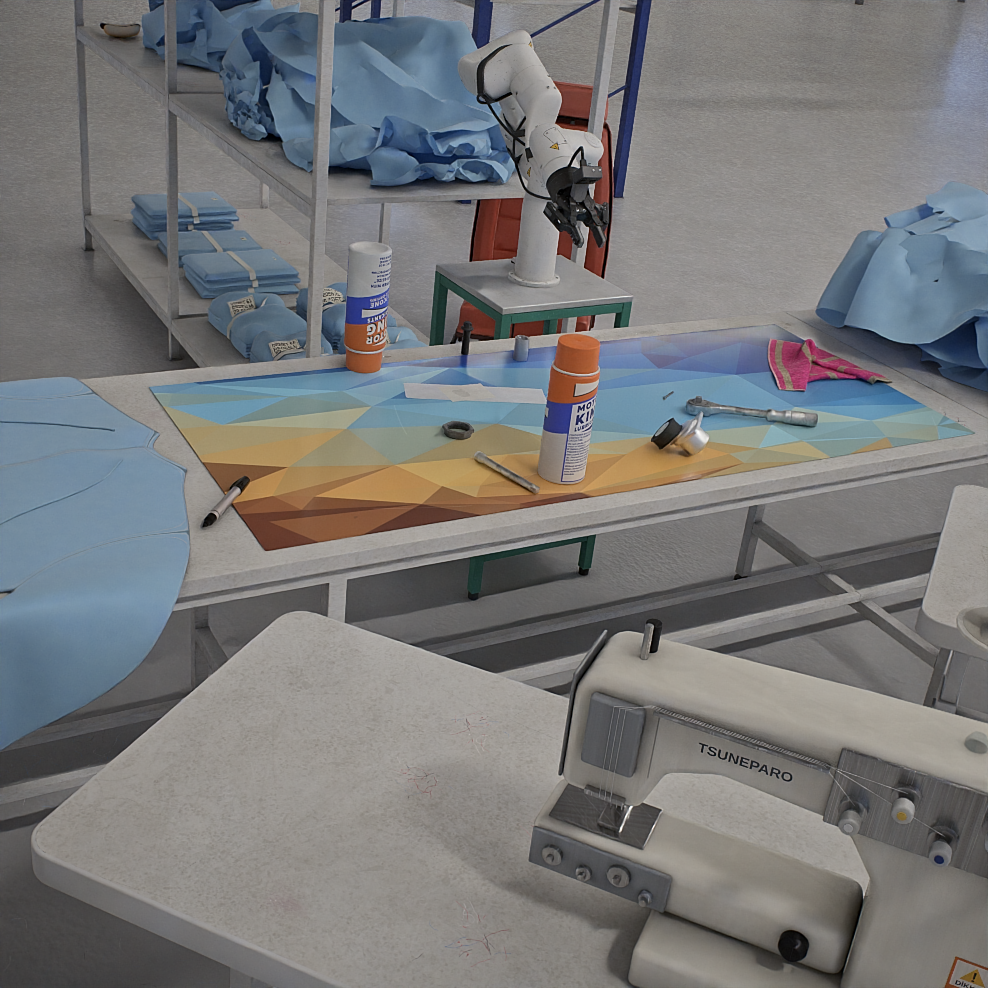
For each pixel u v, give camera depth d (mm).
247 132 3684
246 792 1467
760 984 1227
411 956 1280
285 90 3612
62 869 1344
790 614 3021
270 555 1932
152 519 1988
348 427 2353
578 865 1301
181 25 4484
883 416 2659
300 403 2426
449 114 3535
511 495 2178
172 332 4456
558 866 1313
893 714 1165
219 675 1656
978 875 1116
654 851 1284
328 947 1279
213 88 4249
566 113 4695
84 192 5368
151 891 1321
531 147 2604
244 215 5635
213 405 2379
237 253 4877
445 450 2308
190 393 2417
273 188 3394
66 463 2108
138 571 1836
